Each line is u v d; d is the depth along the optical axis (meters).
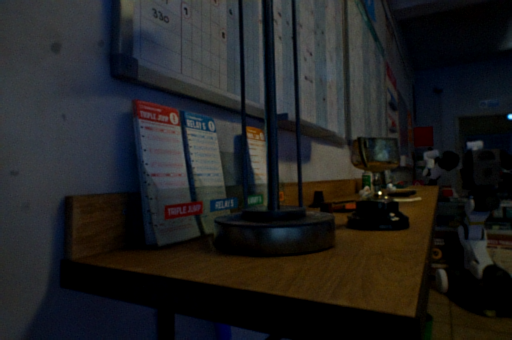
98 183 0.427
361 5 1.918
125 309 0.456
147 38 0.486
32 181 0.358
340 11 1.486
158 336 0.501
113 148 0.448
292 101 0.960
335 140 1.329
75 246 0.378
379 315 0.222
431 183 4.624
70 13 0.402
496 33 4.789
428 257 0.367
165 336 0.508
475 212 2.941
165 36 0.518
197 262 0.359
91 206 0.397
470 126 9.136
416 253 0.387
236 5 0.707
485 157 2.752
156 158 0.467
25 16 0.358
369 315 0.225
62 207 0.385
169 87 0.517
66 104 0.394
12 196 0.341
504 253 3.162
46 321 0.365
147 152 0.455
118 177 0.453
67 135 0.393
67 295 0.387
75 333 0.393
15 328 0.339
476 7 4.029
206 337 0.607
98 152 0.428
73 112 0.401
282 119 0.774
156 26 0.502
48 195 0.372
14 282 0.340
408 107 4.872
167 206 0.434
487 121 8.964
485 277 2.640
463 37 4.915
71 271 0.368
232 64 0.685
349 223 0.582
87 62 0.419
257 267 0.336
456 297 2.844
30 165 0.357
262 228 0.385
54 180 0.378
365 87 1.937
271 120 0.430
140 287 0.321
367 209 0.567
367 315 0.226
